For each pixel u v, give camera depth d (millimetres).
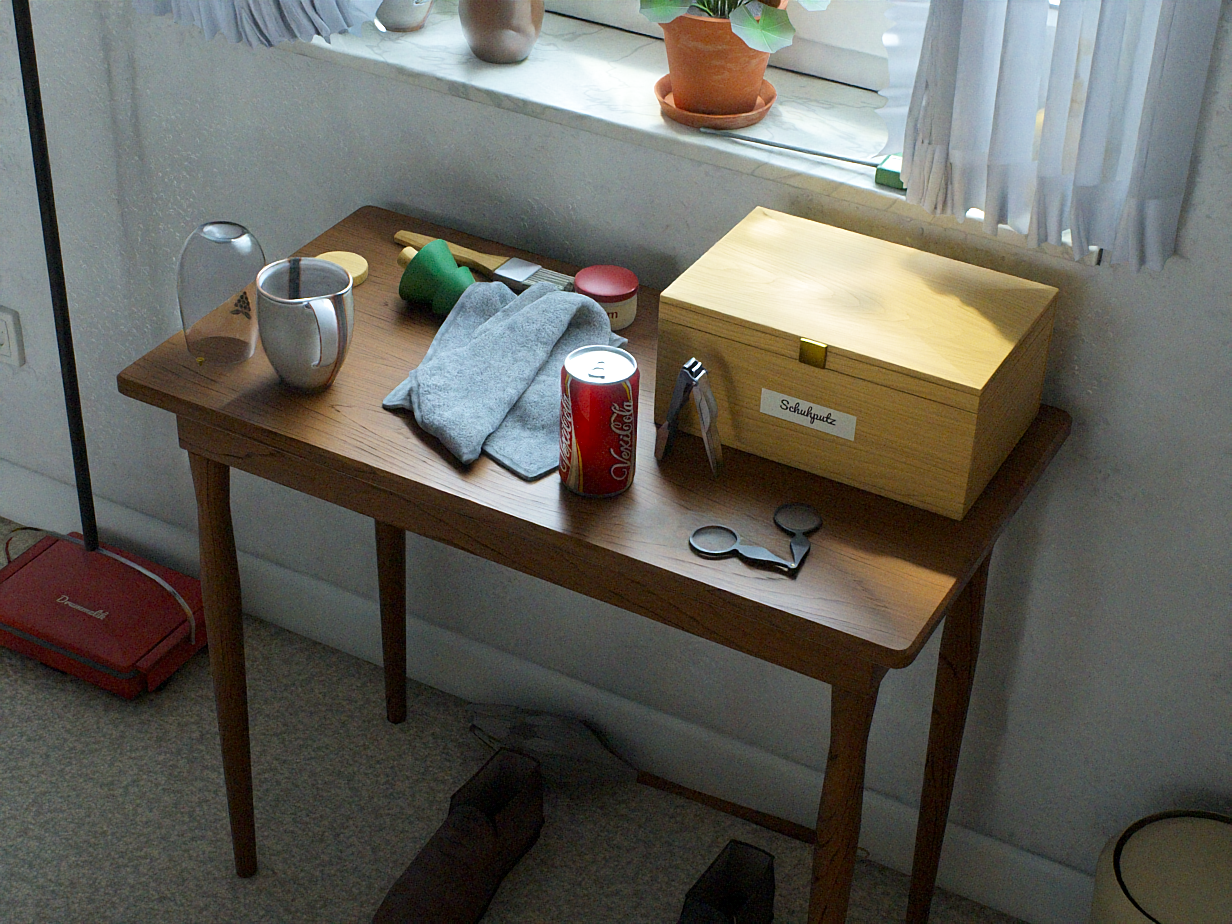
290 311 1887
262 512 2646
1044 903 2304
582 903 2331
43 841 2382
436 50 2220
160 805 2436
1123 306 1924
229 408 1927
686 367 1812
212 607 2126
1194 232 1856
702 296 1855
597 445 1795
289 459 1962
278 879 2346
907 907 2299
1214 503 1977
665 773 2498
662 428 1856
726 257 1916
